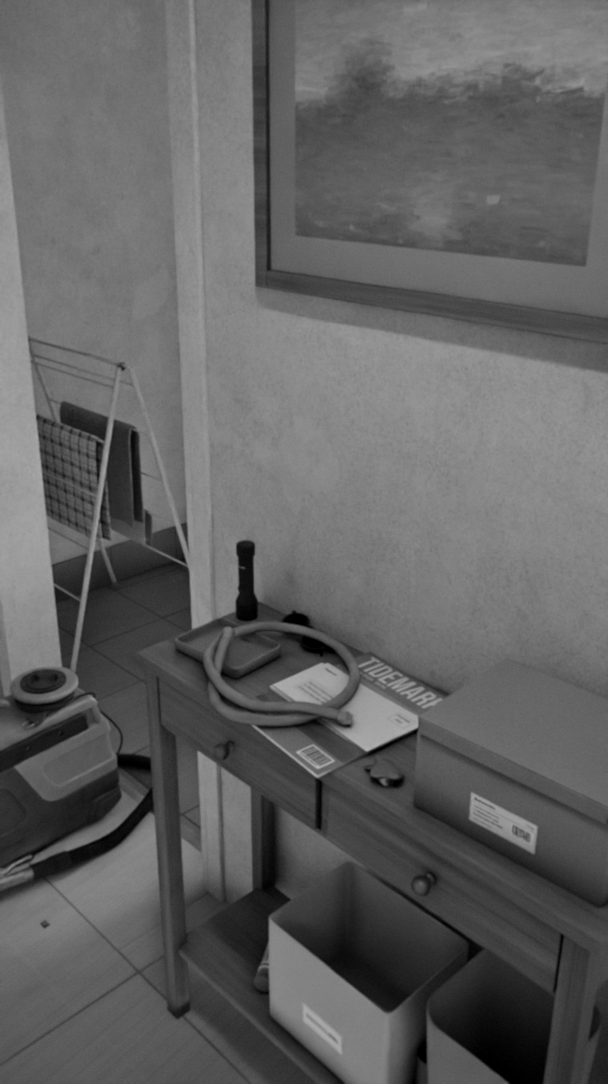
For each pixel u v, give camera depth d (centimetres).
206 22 149.4
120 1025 187.3
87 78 308.1
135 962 201.5
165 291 351.3
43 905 216.2
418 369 137.0
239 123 150.0
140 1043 183.6
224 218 158.3
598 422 118.6
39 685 227.5
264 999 171.5
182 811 246.5
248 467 170.8
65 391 334.1
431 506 142.0
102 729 235.3
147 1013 189.9
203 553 185.9
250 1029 186.6
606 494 120.5
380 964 173.9
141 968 200.1
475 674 144.5
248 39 144.0
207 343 170.0
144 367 354.2
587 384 118.4
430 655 150.3
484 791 114.7
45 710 224.7
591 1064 137.2
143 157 329.9
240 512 176.0
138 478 299.8
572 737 114.9
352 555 157.2
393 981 172.4
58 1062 179.8
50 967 200.2
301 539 165.5
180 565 386.7
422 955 164.4
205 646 161.3
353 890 174.0
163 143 333.8
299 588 169.4
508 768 110.7
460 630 144.3
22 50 291.4
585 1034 112.6
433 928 160.4
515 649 137.6
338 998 150.6
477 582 139.5
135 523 318.5
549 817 109.0
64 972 199.0
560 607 130.0
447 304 127.7
